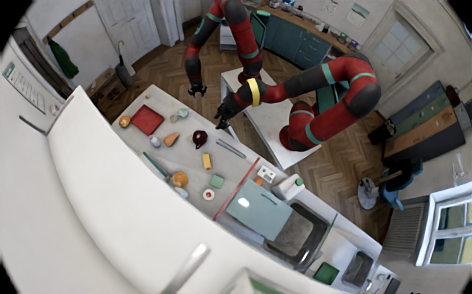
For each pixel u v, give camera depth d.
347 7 1.351
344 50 1.738
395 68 1.692
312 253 0.863
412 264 0.853
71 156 0.231
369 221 1.845
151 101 1.082
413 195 1.423
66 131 0.246
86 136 0.251
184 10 2.305
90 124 0.261
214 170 0.968
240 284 0.172
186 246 0.218
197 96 2.189
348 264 0.832
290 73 2.567
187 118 1.062
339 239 0.894
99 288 0.110
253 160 1.014
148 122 1.022
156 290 0.182
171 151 0.976
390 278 0.797
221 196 0.923
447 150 0.877
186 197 0.870
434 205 1.003
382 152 2.290
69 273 0.081
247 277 0.174
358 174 2.073
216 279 0.205
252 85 0.546
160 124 1.021
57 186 0.187
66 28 0.564
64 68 0.886
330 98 0.573
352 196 1.948
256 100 0.596
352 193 1.963
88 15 0.727
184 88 2.219
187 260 0.210
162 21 1.938
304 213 1.028
